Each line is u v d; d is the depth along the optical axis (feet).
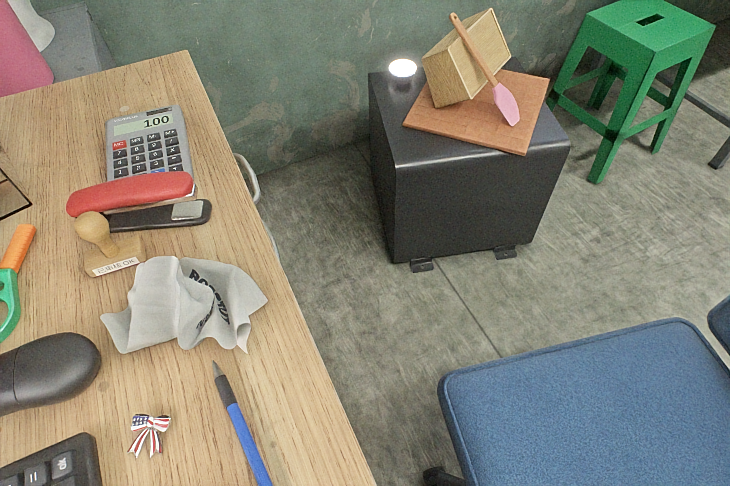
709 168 5.193
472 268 4.472
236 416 1.296
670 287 4.286
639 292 4.263
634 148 5.423
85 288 1.606
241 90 4.478
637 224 4.742
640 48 4.114
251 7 3.961
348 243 4.696
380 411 3.678
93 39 3.111
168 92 2.287
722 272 4.368
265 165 5.277
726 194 4.954
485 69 3.509
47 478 1.186
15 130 2.140
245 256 1.670
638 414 2.152
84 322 1.525
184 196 1.649
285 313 1.525
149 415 1.319
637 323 4.076
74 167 1.978
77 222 1.471
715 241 4.586
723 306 2.272
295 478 1.226
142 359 1.441
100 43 3.362
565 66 4.858
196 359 1.436
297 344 1.457
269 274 1.620
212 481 1.228
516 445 2.083
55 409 1.355
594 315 4.134
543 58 5.988
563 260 4.499
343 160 5.435
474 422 2.153
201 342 1.471
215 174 1.929
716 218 4.761
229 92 4.439
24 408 1.316
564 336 4.021
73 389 1.319
